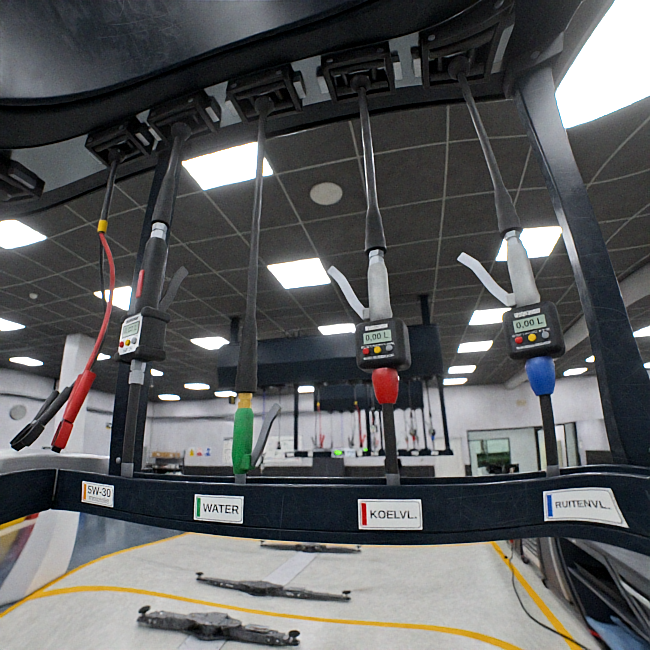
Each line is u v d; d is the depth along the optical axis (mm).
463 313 5273
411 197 2794
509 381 10649
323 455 4190
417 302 4833
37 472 529
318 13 637
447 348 7160
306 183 2631
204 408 13857
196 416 13589
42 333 5849
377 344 531
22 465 545
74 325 5499
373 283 576
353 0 621
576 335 5892
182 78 755
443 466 11186
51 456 594
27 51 795
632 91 1927
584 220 582
